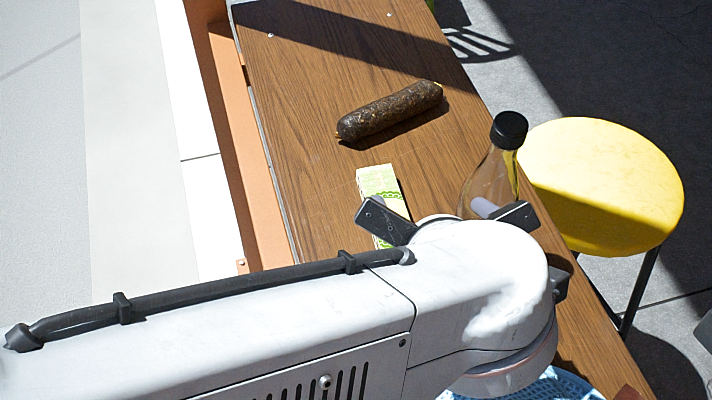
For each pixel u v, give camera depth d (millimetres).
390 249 322
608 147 1195
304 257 749
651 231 1080
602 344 686
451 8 2589
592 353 679
